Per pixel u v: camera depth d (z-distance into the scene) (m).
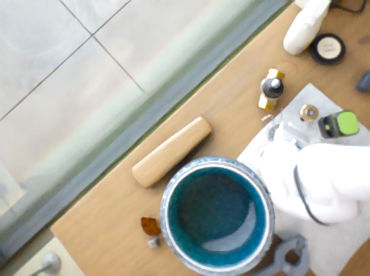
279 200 0.725
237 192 1.009
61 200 1.341
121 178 1.085
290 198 0.712
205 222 1.009
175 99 1.338
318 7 0.797
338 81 1.033
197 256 0.875
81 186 1.338
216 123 1.068
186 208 1.020
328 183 0.611
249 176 0.871
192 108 1.087
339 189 0.598
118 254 1.048
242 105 1.065
